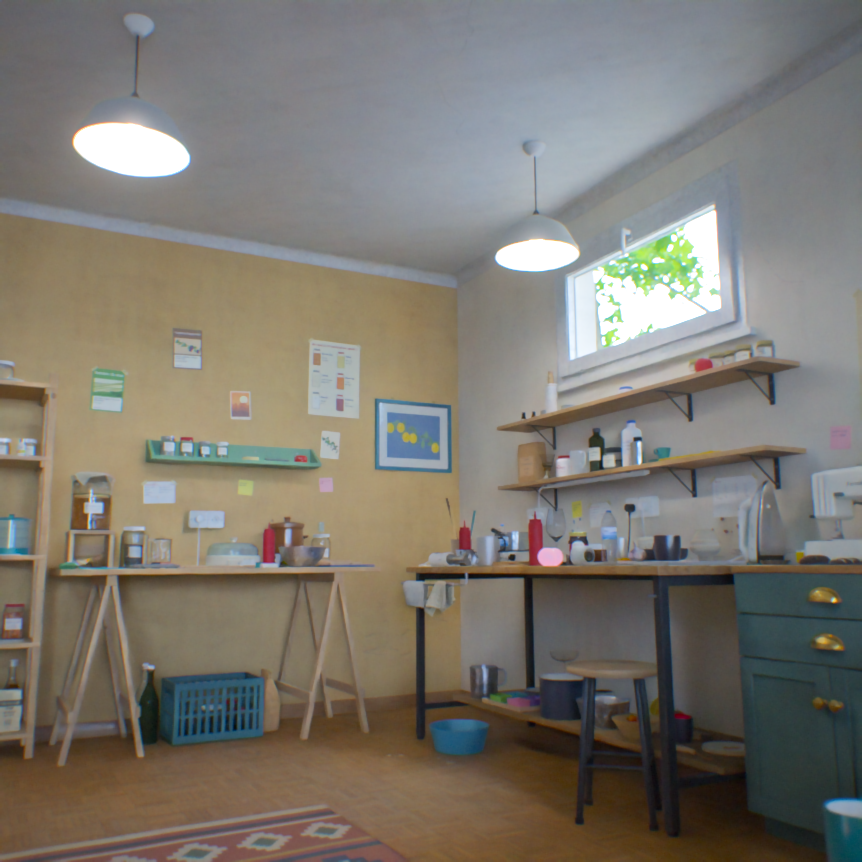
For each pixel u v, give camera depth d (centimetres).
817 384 291.5
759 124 321.8
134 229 437.4
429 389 505.4
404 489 488.7
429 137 353.5
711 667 324.8
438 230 451.2
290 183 395.0
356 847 235.4
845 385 282.0
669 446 352.3
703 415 336.8
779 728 242.0
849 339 281.9
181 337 441.2
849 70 289.1
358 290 492.5
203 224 441.7
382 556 476.6
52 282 416.0
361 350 488.1
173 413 434.1
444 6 271.3
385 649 469.9
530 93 321.2
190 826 256.0
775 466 302.8
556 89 318.7
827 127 295.2
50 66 302.9
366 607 468.1
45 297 413.6
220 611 431.4
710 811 270.6
